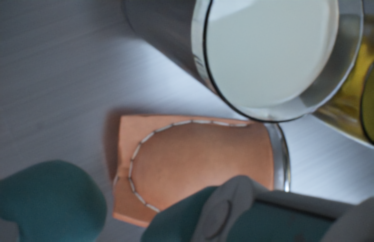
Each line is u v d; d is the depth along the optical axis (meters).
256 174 0.271
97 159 0.309
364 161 0.406
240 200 0.071
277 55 0.199
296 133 0.368
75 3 0.276
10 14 0.264
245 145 0.280
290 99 0.208
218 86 0.192
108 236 0.329
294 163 0.376
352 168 0.403
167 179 0.268
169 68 0.311
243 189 0.073
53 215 0.089
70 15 0.277
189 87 0.320
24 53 0.273
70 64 0.285
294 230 0.056
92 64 0.290
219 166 0.270
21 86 0.277
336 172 0.397
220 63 0.190
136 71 0.302
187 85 0.319
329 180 0.396
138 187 0.278
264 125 0.295
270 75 0.201
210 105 0.331
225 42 0.188
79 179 0.096
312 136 0.375
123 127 0.290
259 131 0.288
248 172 0.272
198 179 0.266
